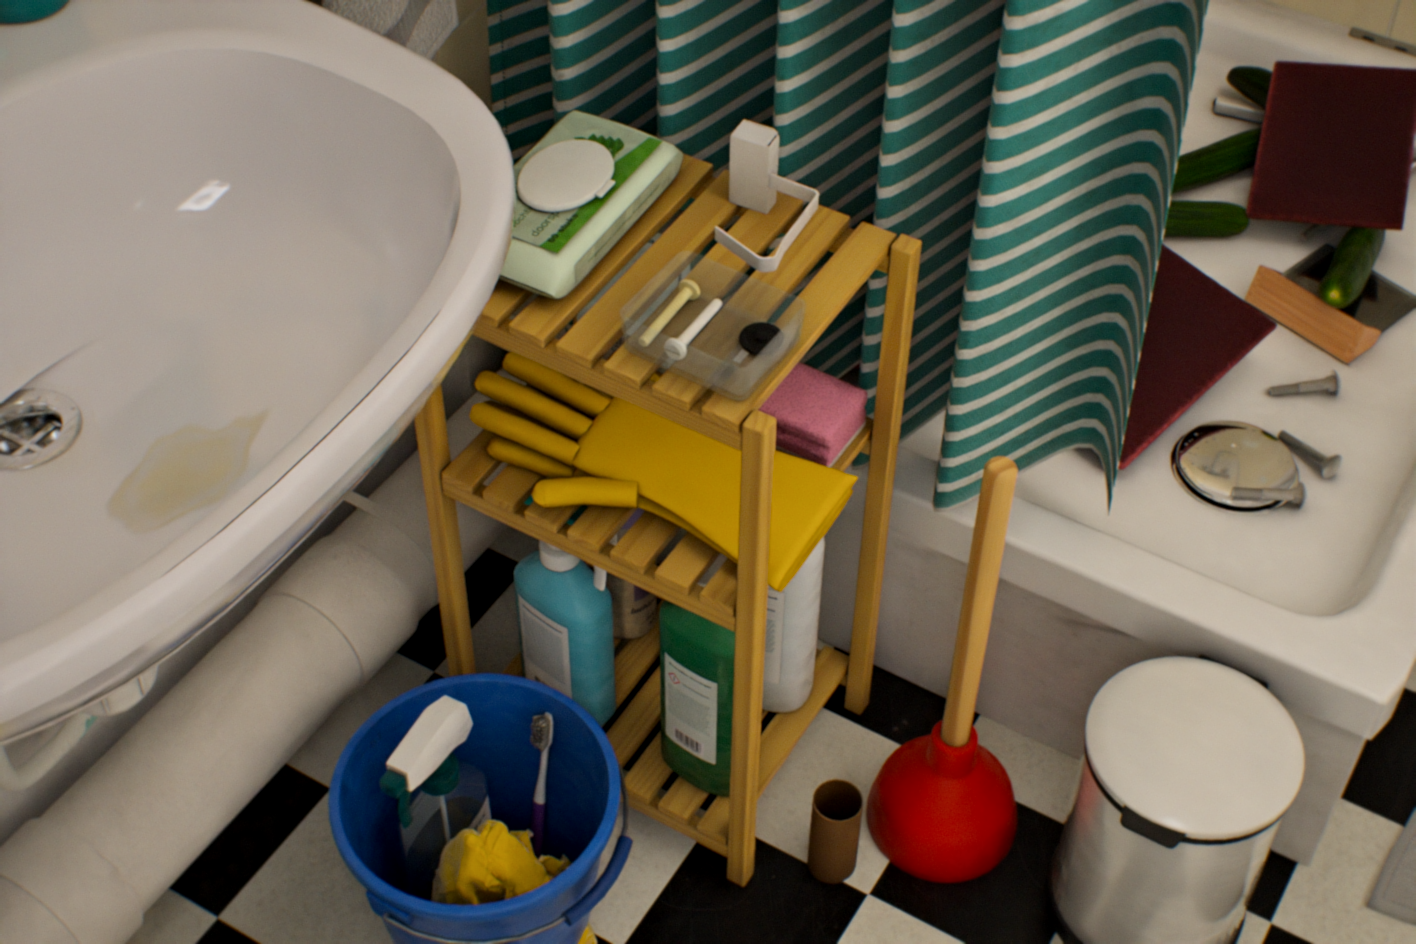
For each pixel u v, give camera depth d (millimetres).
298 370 1108
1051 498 1750
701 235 1453
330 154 1149
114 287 1144
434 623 1917
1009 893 1716
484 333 1406
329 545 1702
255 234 1166
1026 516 1673
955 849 1698
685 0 1474
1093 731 1541
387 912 1482
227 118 1151
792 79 1457
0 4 1117
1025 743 1828
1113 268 1564
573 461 1523
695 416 1339
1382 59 2150
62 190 1127
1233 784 1497
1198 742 1518
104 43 1118
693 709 1639
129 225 1154
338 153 1146
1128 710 1545
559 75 1563
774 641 1701
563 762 1638
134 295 1143
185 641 912
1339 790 1653
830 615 1875
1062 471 1773
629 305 1399
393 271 1133
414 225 1125
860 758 1813
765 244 1452
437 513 1591
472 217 1034
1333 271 1870
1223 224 1984
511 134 1767
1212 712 1539
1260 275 1913
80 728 1509
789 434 1556
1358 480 1770
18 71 1098
